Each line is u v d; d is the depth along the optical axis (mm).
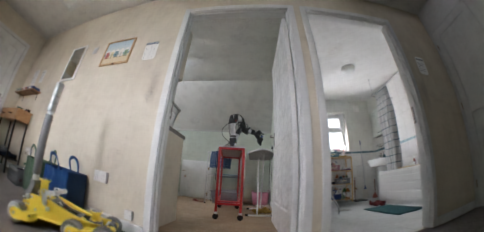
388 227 1050
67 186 926
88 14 1903
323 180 994
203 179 3861
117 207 1063
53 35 2140
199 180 3861
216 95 3844
